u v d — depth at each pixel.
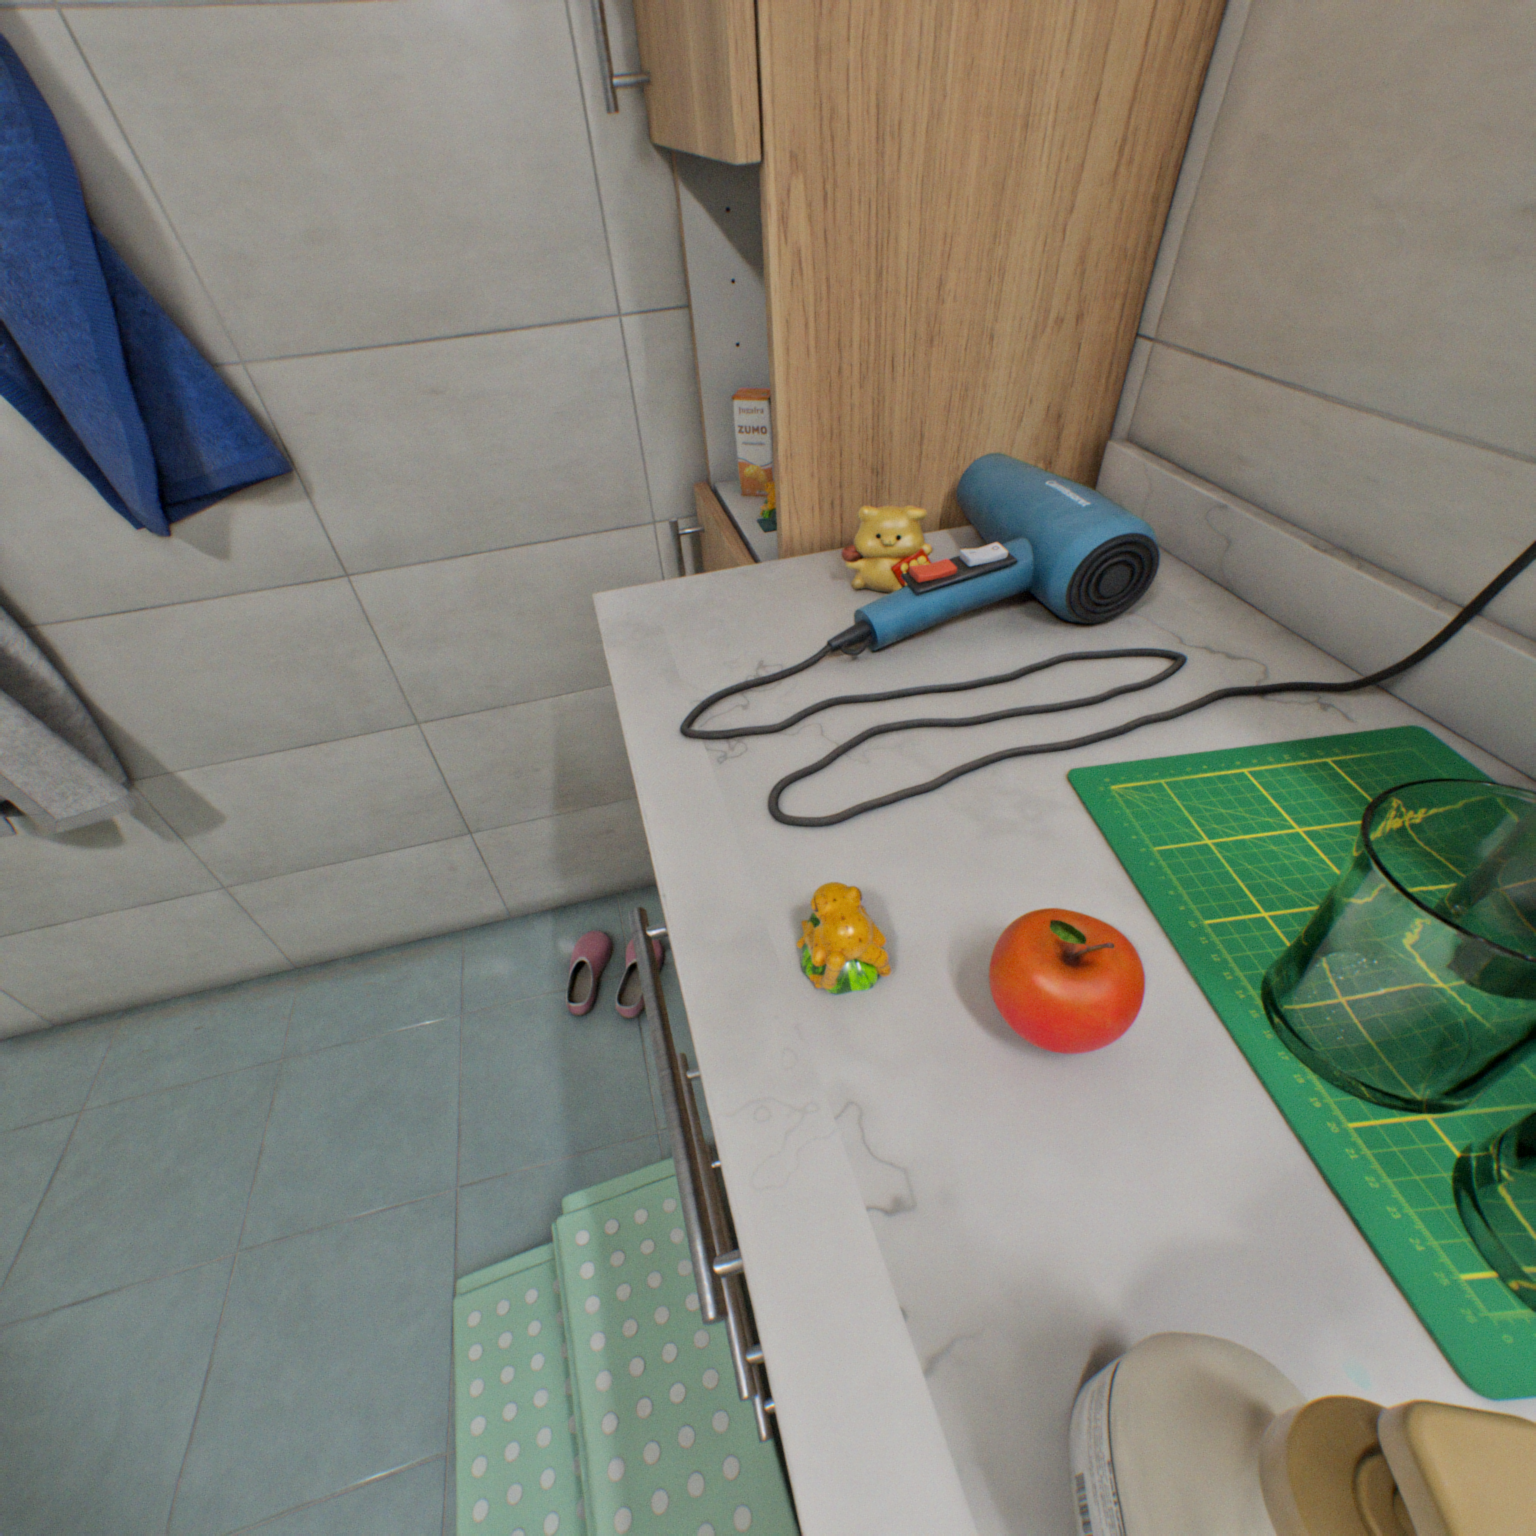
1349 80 0.466
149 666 0.999
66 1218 1.142
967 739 0.494
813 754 0.494
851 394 0.630
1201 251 0.581
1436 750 0.452
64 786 0.953
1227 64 0.535
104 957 1.307
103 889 1.213
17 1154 1.220
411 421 0.885
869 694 0.527
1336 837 0.409
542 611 1.082
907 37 0.494
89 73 0.667
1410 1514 0.117
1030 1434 0.244
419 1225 1.093
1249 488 0.584
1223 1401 0.179
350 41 0.686
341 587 0.991
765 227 0.546
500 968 1.409
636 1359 0.757
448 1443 0.918
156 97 0.683
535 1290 0.910
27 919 1.216
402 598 1.020
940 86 0.514
